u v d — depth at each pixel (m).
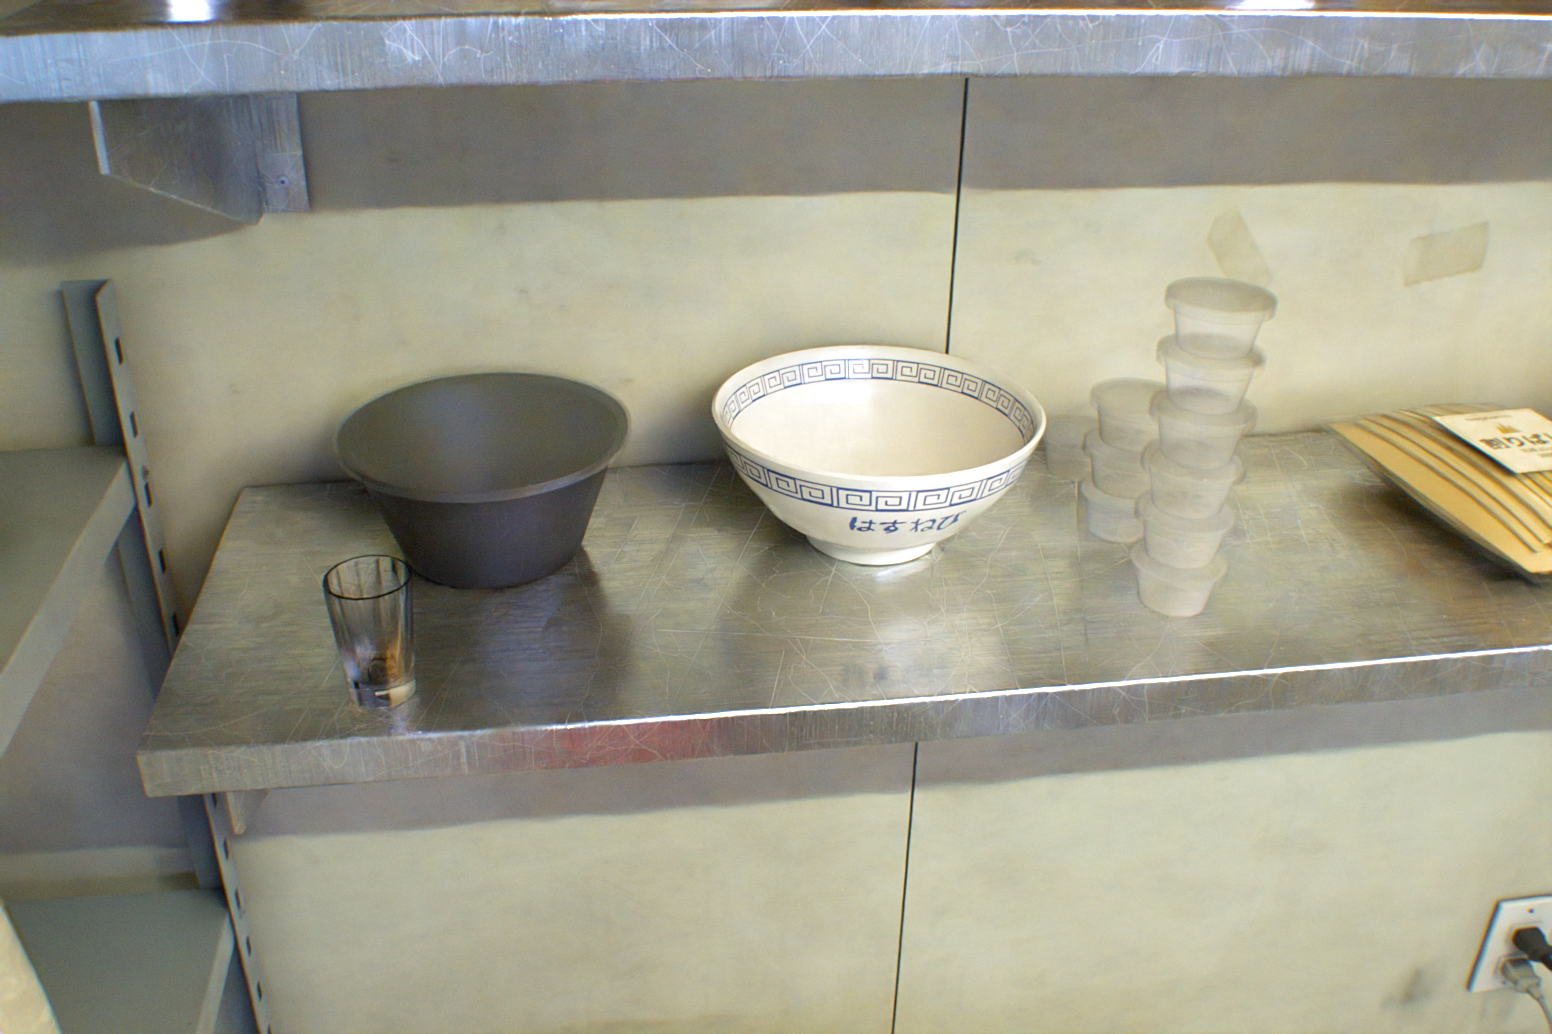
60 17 0.559
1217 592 0.845
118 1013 0.958
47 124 0.834
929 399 0.948
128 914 1.044
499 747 0.722
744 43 0.578
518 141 0.881
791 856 1.182
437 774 0.725
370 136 0.866
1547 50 0.627
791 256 0.941
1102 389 1.020
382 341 0.928
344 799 1.092
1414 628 0.810
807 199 0.924
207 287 0.894
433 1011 1.209
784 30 0.578
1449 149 0.970
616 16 0.566
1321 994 1.365
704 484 0.966
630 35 0.570
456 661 0.771
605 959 1.208
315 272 0.900
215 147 0.751
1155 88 0.922
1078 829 1.214
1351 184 0.973
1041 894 1.244
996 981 1.288
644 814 1.140
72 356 0.902
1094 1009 1.325
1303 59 0.614
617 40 0.571
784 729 0.742
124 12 0.569
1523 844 1.309
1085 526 0.918
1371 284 1.011
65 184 0.852
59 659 1.002
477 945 1.180
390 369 0.937
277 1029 1.195
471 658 0.774
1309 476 0.987
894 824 1.182
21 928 1.027
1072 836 1.217
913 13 0.582
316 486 0.957
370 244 0.897
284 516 0.918
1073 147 0.933
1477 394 1.067
